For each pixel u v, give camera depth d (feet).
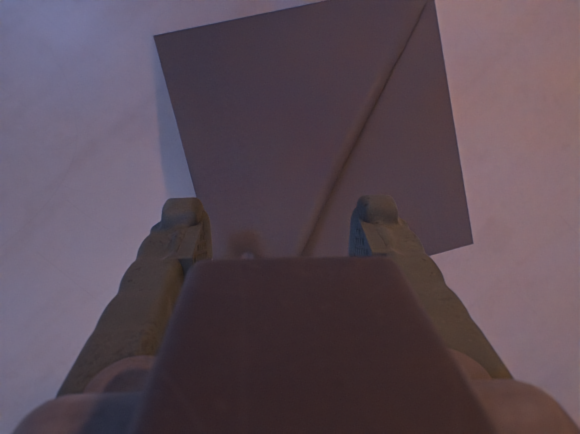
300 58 0.716
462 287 0.847
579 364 0.912
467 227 0.827
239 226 0.703
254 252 0.705
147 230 0.744
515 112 0.809
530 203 0.841
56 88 0.691
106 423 0.181
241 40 0.706
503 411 0.187
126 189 0.729
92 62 0.693
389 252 0.423
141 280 0.381
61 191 0.715
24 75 0.682
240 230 0.703
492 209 0.831
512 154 0.820
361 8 0.728
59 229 0.723
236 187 0.703
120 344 0.296
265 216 0.708
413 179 0.795
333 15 0.723
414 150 0.788
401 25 0.735
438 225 0.817
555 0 0.788
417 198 0.802
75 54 0.688
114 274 0.747
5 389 0.750
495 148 0.814
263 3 0.717
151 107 0.716
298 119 0.715
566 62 0.808
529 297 0.871
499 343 0.877
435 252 0.825
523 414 0.186
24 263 0.724
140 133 0.719
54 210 0.718
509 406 0.190
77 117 0.702
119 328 0.314
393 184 0.791
